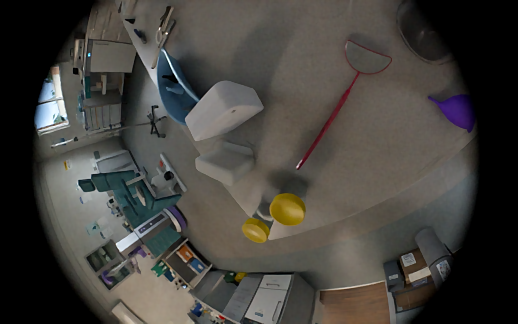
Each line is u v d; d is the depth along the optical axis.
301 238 1.237
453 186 0.438
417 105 0.091
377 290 0.999
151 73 0.267
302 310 1.127
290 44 0.133
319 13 0.103
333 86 0.131
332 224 1.031
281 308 1.054
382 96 0.109
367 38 0.093
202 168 0.178
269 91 0.167
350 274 1.112
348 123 0.137
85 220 1.595
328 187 0.174
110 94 1.849
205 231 2.149
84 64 0.882
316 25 0.111
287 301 1.116
